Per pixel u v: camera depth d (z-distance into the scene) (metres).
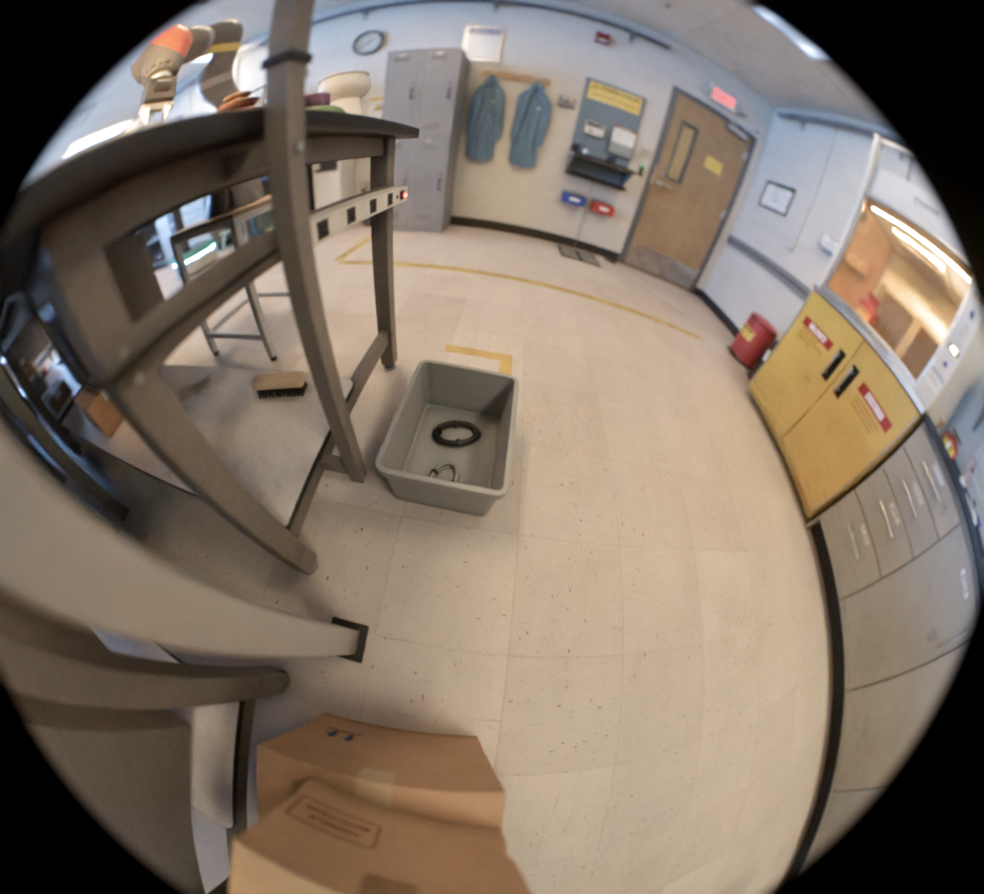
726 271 2.084
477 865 0.102
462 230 2.399
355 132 0.289
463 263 1.802
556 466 0.906
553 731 0.477
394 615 0.607
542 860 0.237
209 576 0.552
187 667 0.215
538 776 0.405
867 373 0.506
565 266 2.082
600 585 0.701
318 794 0.164
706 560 0.762
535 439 0.957
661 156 1.520
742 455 1.087
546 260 2.098
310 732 0.314
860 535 0.517
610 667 0.574
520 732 0.475
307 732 0.309
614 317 1.623
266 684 0.371
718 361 1.623
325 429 0.635
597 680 0.554
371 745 0.334
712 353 1.676
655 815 0.288
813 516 0.858
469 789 0.227
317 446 0.606
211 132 0.079
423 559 0.695
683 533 0.814
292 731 0.291
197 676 0.210
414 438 0.893
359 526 0.719
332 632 0.404
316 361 0.387
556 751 0.445
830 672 0.426
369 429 0.899
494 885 0.070
